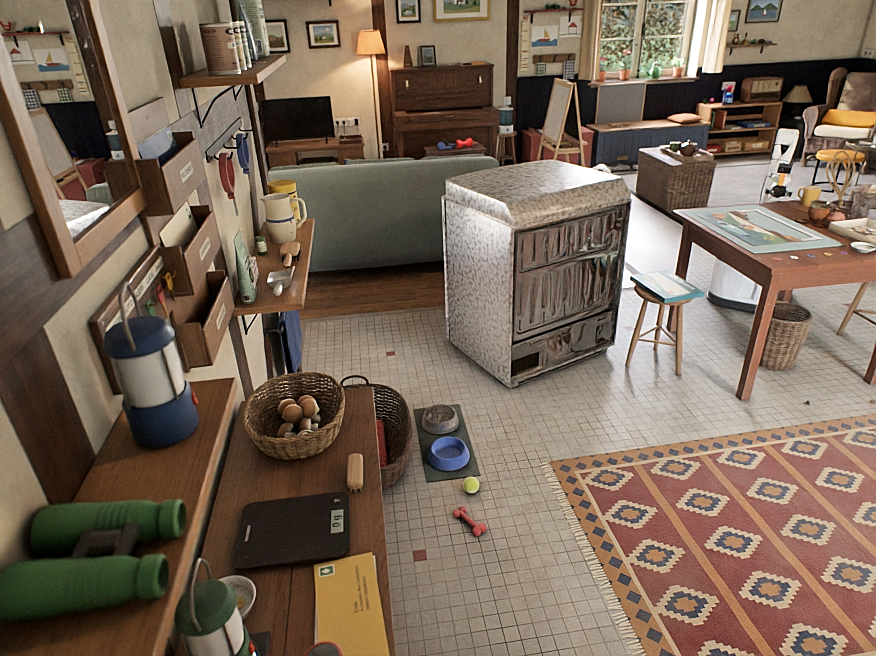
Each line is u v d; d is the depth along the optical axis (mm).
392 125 6806
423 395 3015
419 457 2597
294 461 1374
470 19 6390
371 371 3236
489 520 2262
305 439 1320
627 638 1821
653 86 6993
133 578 576
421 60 6402
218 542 1169
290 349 2216
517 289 2766
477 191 2792
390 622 1002
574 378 3099
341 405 1413
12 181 671
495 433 2723
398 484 2453
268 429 1479
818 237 2770
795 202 3270
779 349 3018
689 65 7125
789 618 1854
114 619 578
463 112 6279
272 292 1738
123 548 605
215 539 1177
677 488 2366
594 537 2164
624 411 2833
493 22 6455
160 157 1121
